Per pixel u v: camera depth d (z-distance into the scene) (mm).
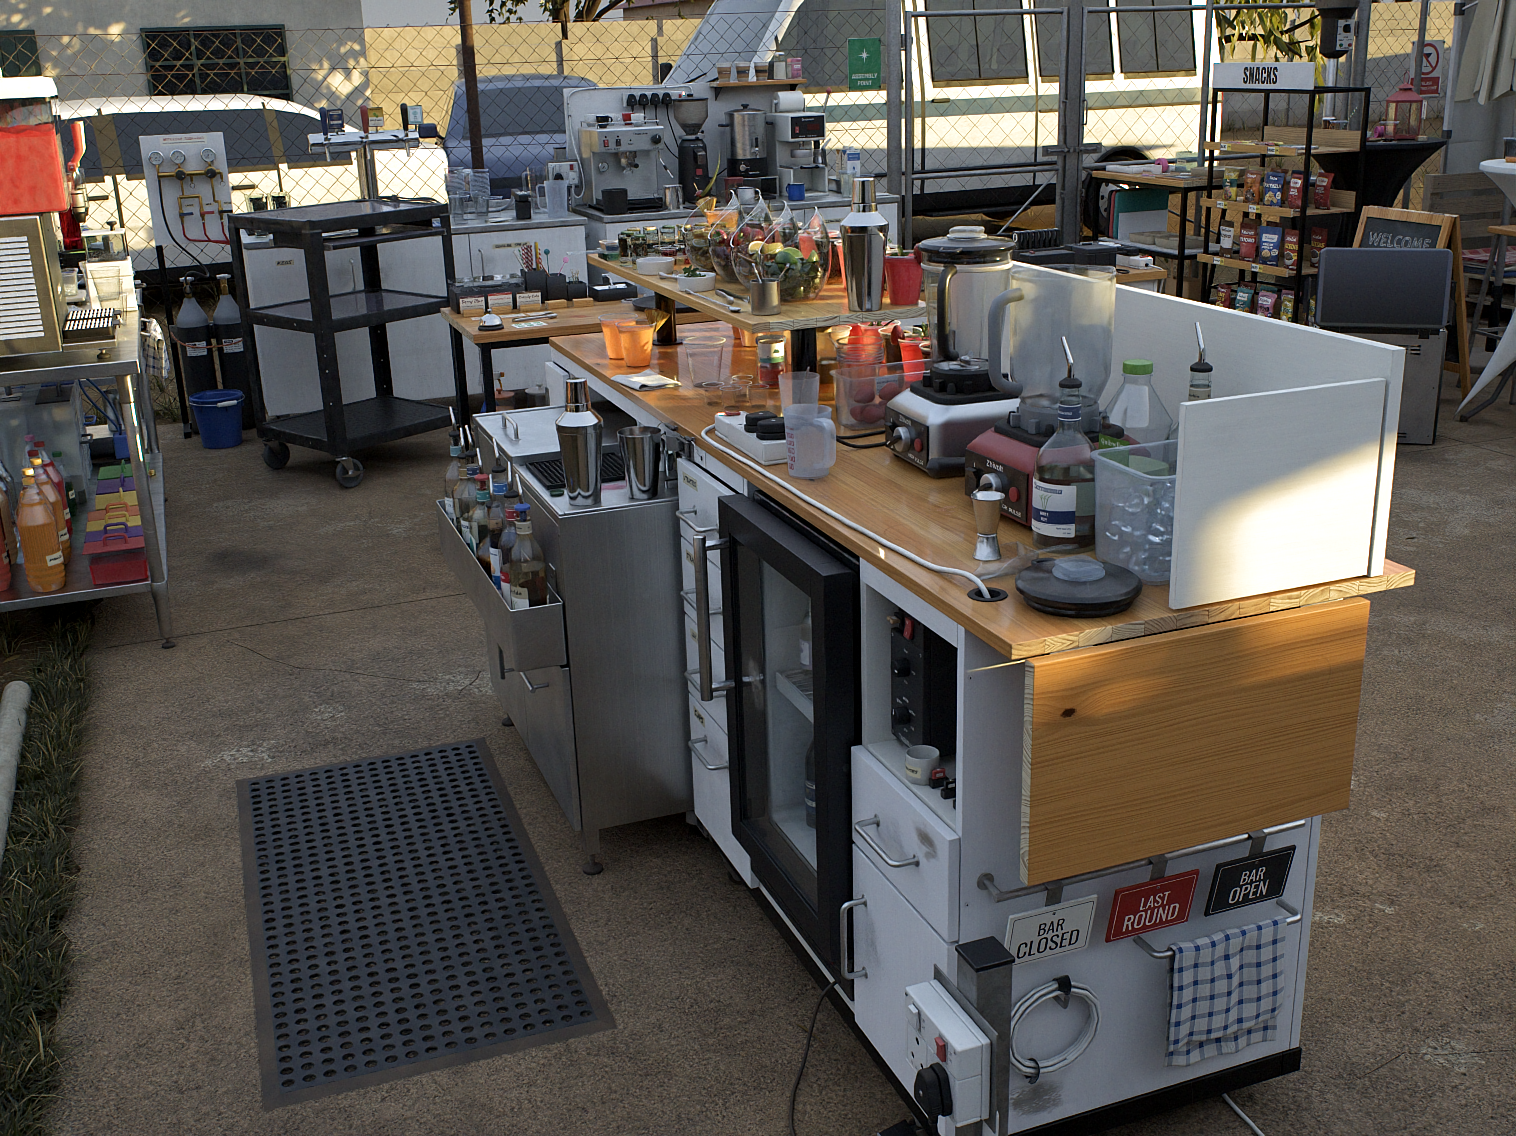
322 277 5811
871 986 2360
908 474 2542
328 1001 2758
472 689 4118
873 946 2328
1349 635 1975
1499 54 7064
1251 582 1925
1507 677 3970
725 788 2939
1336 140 7331
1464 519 5255
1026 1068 2156
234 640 4528
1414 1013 2629
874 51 8030
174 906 3099
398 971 2843
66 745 3820
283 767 3697
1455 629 4299
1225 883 2153
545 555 3080
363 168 7043
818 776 2343
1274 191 7388
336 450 6010
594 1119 2439
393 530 5538
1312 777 2025
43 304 4118
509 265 6982
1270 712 1965
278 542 5444
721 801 2976
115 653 4458
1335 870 3087
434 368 6995
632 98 7509
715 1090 2498
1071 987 2132
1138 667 1865
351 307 6205
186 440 6985
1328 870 3088
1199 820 1975
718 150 7811
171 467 6520
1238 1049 2265
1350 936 2860
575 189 7608
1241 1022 2233
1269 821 2020
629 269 3571
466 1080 2542
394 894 3113
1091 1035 2182
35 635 4521
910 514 2326
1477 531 5125
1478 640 4216
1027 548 2153
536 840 3315
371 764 3698
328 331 5876
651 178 7445
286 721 3956
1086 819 1905
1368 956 2796
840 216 7491
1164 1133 2362
